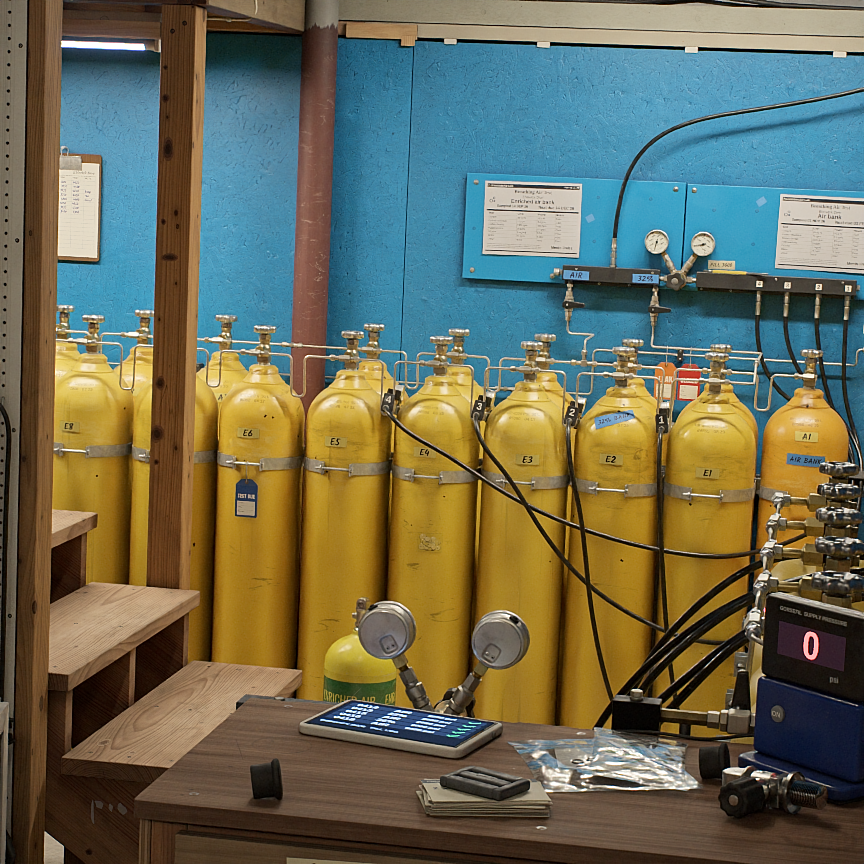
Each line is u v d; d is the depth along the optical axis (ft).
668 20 19.567
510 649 8.122
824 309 19.613
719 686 18.355
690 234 19.697
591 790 7.248
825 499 11.503
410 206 20.223
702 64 19.558
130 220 20.758
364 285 20.397
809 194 19.453
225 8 17.319
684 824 6.919
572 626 18.603
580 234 19.888
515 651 8.119
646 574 18.481
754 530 19.974
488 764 7.504
